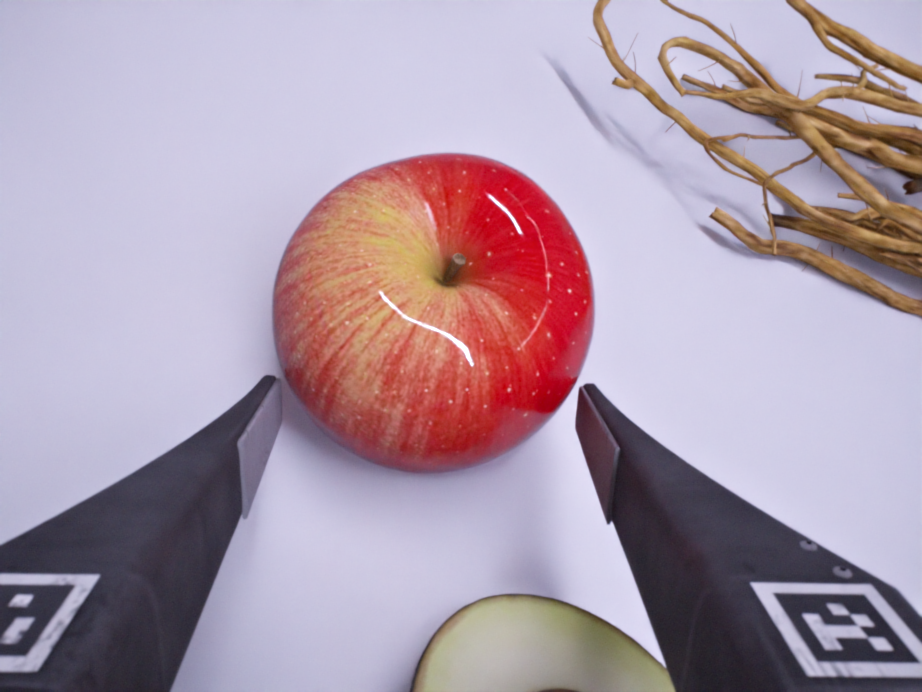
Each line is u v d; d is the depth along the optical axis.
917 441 0.257
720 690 0.105
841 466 0.249
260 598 0.204
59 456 0.211
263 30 0.283
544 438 0.236
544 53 0.302
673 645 0.124
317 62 0.281
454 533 0.220
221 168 0.256
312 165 0.263
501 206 0.180
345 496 0.219
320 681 0.199
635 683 0.176
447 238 0.182
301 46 0.283
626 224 0.274
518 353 0.170
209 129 0.262
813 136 0.261
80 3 0.274
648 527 0.140
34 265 0.232
